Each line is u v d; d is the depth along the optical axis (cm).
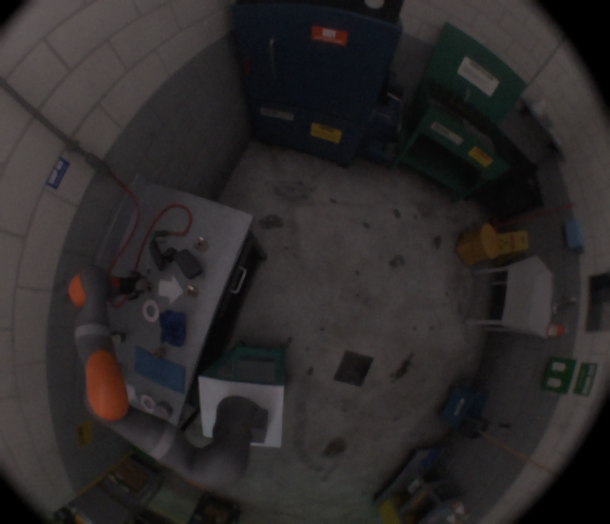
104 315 46.1
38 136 26.3
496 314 139.8
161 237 86.3
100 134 53.5
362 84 91.9
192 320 78.0
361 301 162.3
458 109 114.1
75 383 60.8
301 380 150.6
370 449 127.8
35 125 23.0
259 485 121.7
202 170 143.1
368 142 160.9
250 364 126.2
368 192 182.5
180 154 111.7
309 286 167.2
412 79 128.2
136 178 83.7
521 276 87.1
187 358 74.5
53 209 44.4
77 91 32.3
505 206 150.7
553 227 72.7
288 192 185.5
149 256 83.1
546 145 63.3
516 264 96.0
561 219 60.6
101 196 68.0
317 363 153.3
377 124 136.5
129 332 77.4
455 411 106.4
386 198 180.5
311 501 111.5
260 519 102.1
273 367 125.2
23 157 23.6
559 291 56.5
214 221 86.5
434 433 122.7
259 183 188.9
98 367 31.8
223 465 35.7
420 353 147.9
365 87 93.1
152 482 92.0
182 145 109.4
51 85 20.4
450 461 84.6
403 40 92.7
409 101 155.4
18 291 31.2
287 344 158.0
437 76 99.2
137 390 70.8
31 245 36.8
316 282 167.6
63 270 55.5
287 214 181.0
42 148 30.2
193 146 120.0
